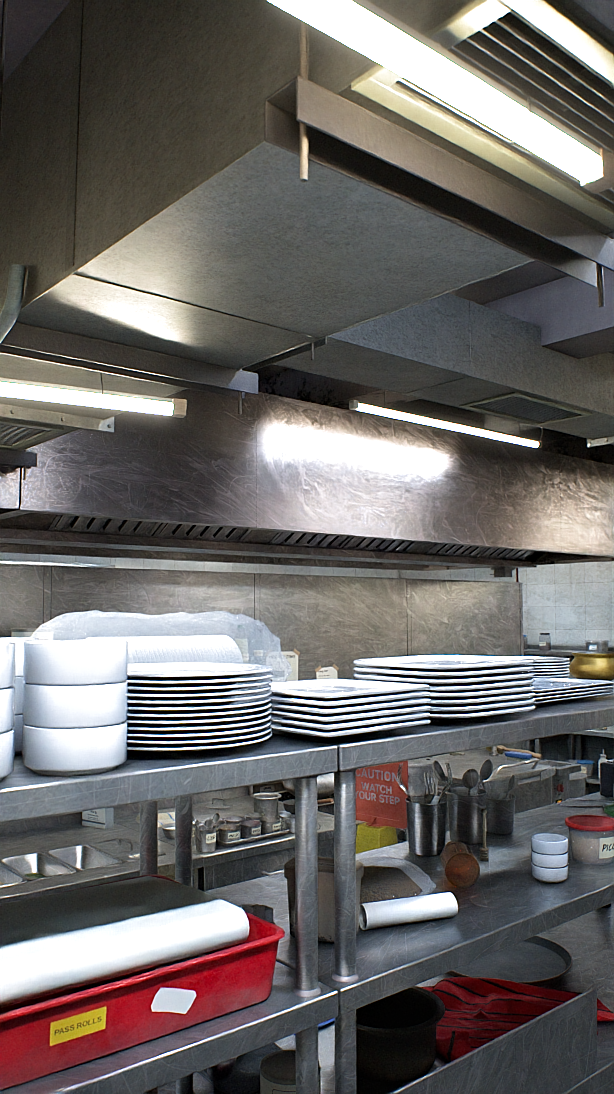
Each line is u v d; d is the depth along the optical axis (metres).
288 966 1.296
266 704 1.226
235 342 1.554
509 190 0.972
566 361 3.134
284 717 1.298
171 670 1.303
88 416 2.136
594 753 7.263
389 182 0.911
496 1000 1.912
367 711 1.306
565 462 4.618
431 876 1.737
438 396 3.032
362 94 0.792
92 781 0.981
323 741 1.264
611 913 2.521
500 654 5.643
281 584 4.495
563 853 1.679
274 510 3.316
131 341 1.548
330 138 0.859
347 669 4.762
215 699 1.117
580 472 4.707
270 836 3.422
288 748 1.199
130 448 2.928
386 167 0.910
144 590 3.974
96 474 2.841
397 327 2.557
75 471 2.793
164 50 1.064
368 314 1.412
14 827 3.491
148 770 1.031
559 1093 1.547
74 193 1.243
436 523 3.915
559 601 7.596
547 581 7.700
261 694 1.202
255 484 3.264
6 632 3.545
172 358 1.628
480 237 1.116
